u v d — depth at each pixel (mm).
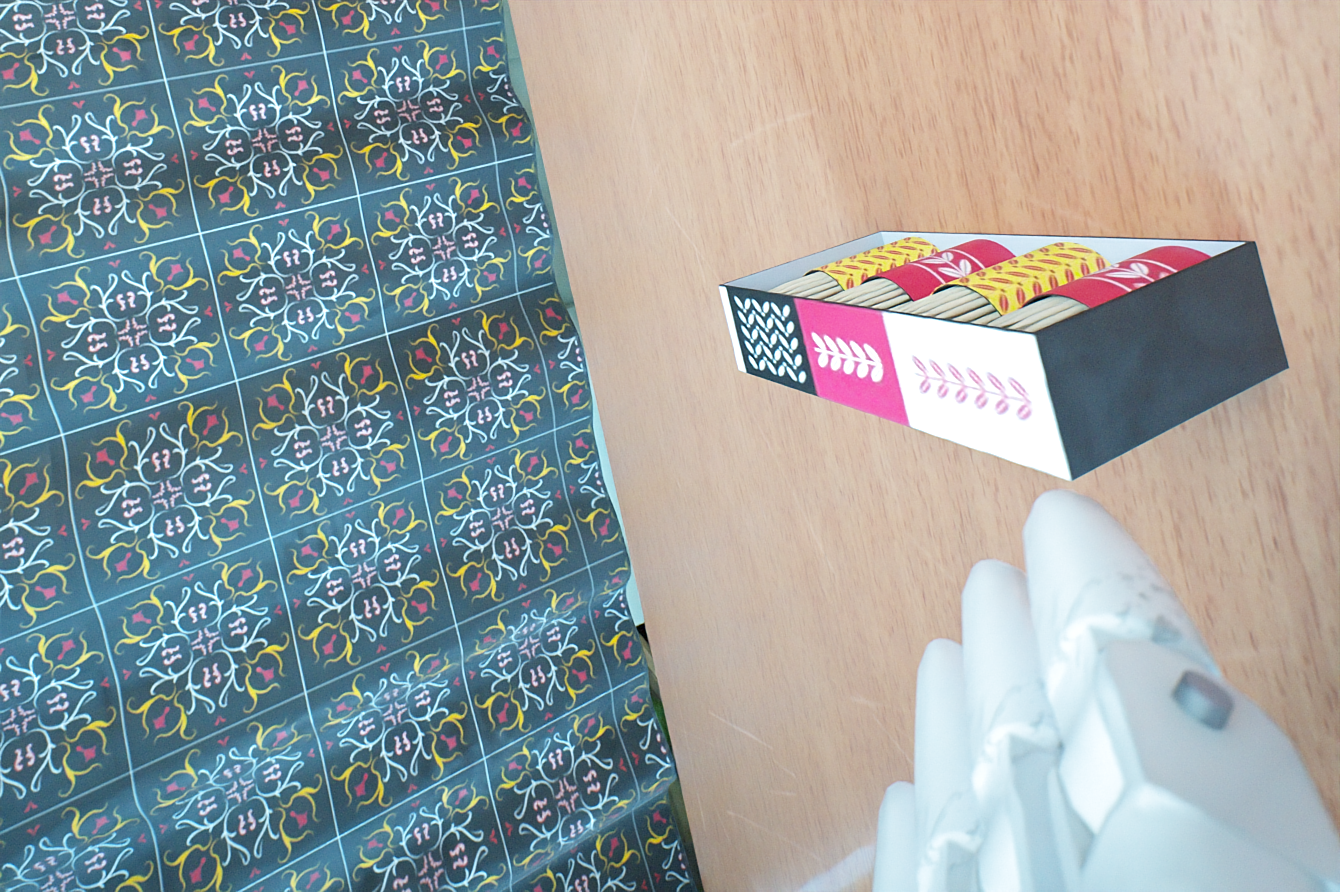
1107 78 213
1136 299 174
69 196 542
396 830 594
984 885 75
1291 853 51
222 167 575
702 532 510
